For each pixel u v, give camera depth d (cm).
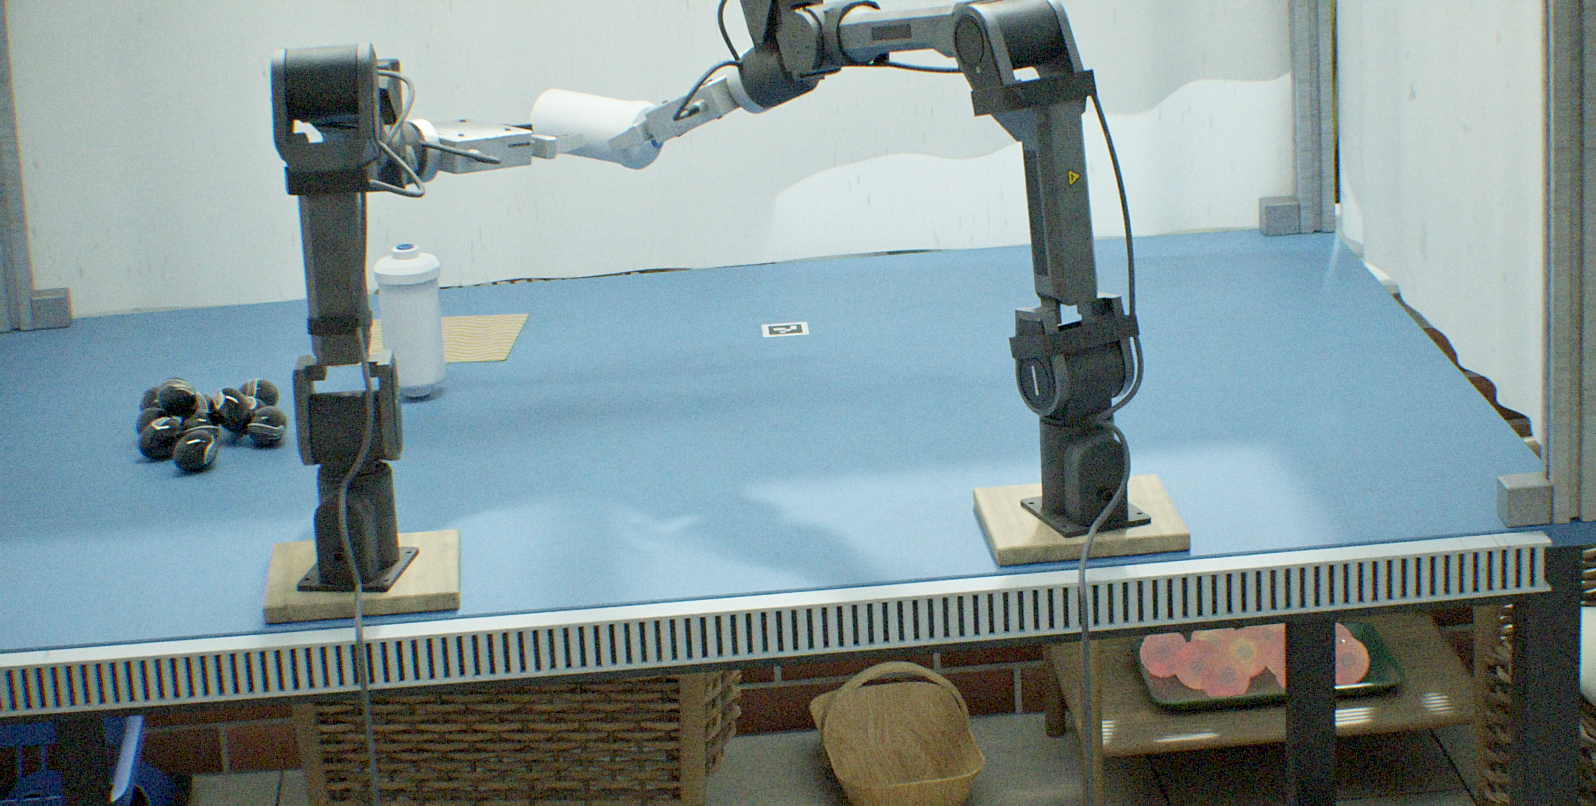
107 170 395.4
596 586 306.4
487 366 371.2
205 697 297.6
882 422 346.7
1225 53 405.1
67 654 296.9
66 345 387.0
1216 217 410.8
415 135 335.4
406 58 394.9
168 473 341.8
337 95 297.9
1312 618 310.7
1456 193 353.7
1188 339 368.6
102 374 375.5
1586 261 303.1
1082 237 306.9
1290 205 405.4
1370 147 388.9
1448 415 340.5
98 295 399.1
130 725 455.2
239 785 506.9
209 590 309.7
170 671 296.7
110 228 397.3
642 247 404.3
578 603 302.6
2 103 385.9
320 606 300.9
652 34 397.4
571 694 440.7
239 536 323.1
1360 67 395.1
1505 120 334.2
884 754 506.9
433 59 394.8
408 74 395.4
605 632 299.8
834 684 515.8
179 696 298.0
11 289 392.8
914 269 399.5
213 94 392.8
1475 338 352.3
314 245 298.0
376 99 300.2
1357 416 341.5
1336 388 350.3
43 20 389.2
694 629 300.6
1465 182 349.2
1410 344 363.4
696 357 370.7
